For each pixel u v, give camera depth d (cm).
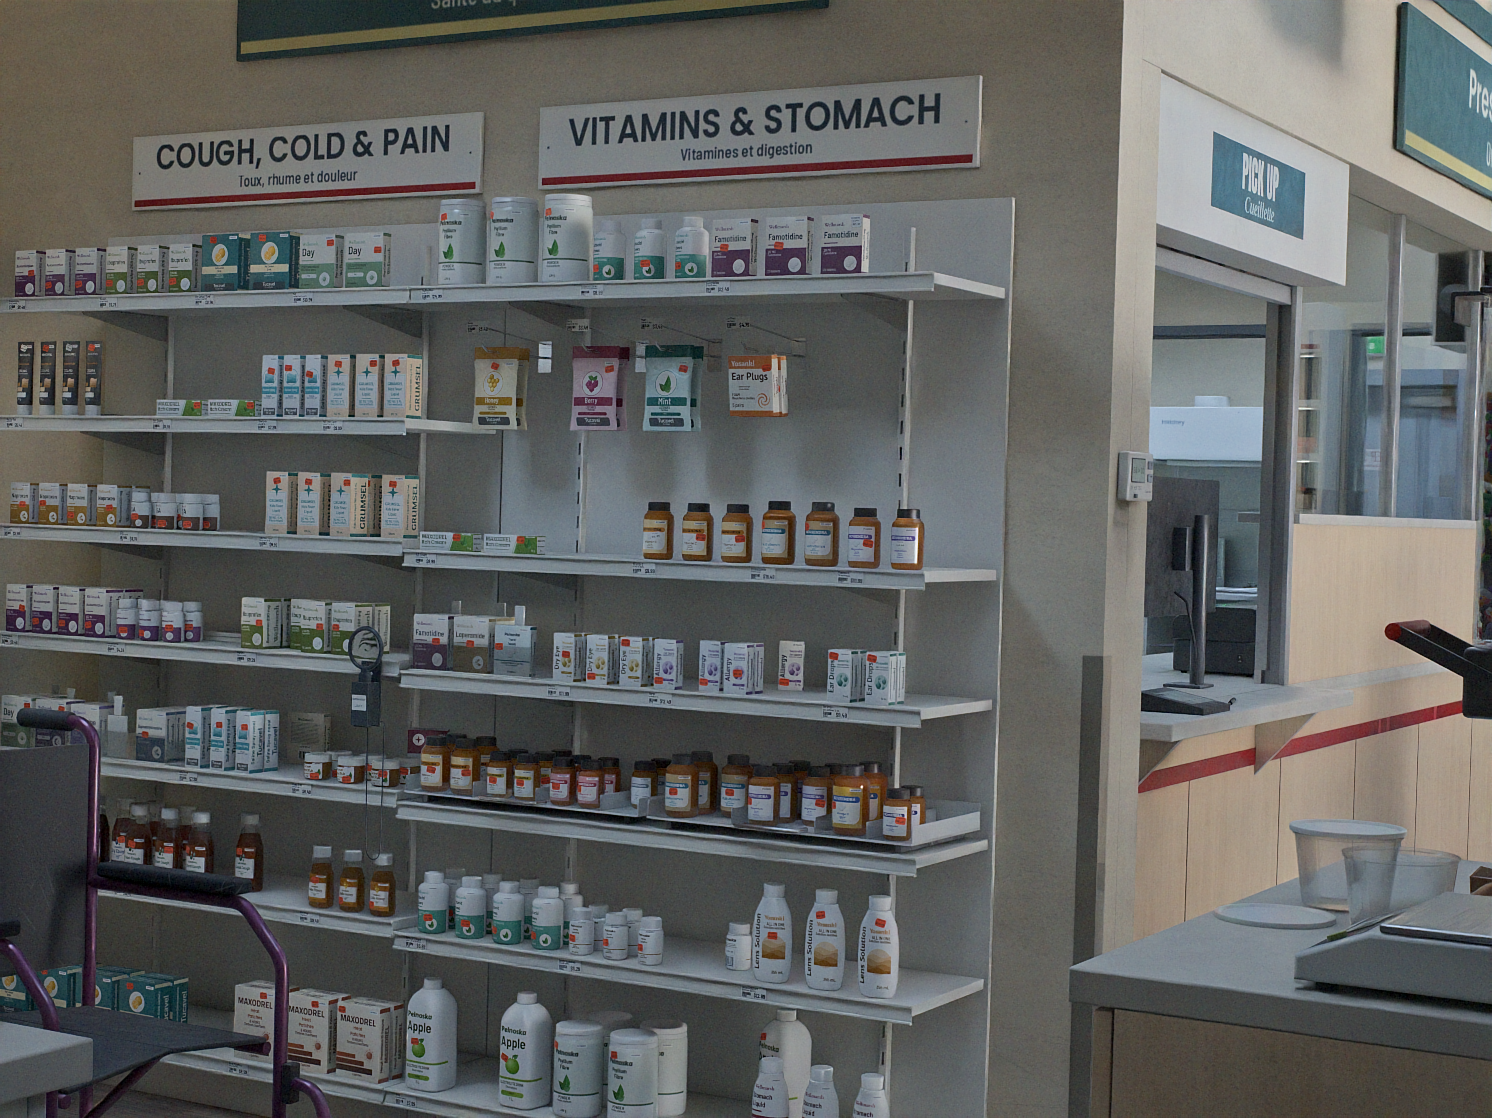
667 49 478.8
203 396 540.3
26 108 570.1
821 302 459.8
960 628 445.3
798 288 425.7
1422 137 598.6
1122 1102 209.8
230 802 536.8
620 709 483.7
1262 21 497.0
